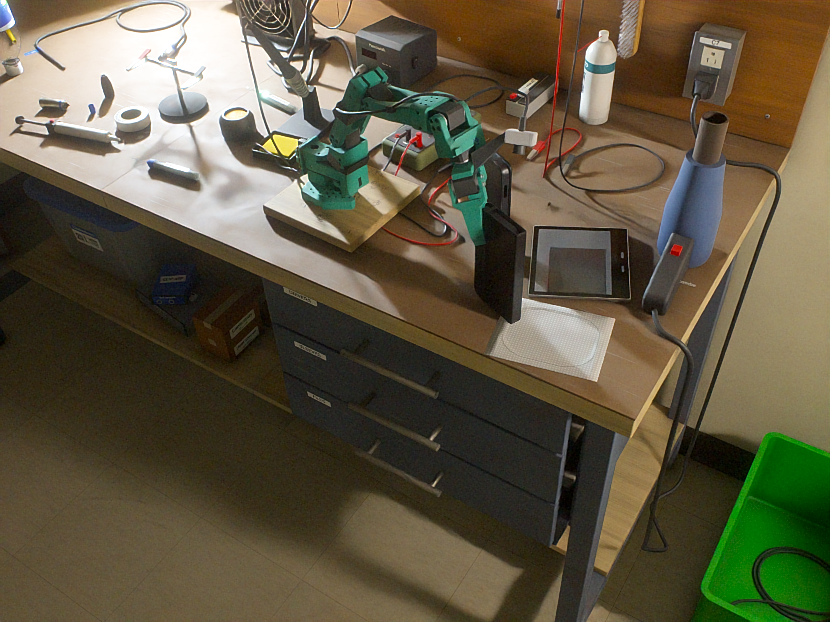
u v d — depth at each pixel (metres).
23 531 1.967
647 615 1.761
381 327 1.186
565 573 1.402
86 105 1.606
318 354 1.375
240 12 1.756
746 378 1.799
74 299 2.283
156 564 1.891
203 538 1.935
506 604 1.790
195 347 2.121
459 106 1.030
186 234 1.330
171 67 1.528
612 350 1.090
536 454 1.205
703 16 1.351
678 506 1.948
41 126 1.556
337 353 1.341
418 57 1.585
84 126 1.550
